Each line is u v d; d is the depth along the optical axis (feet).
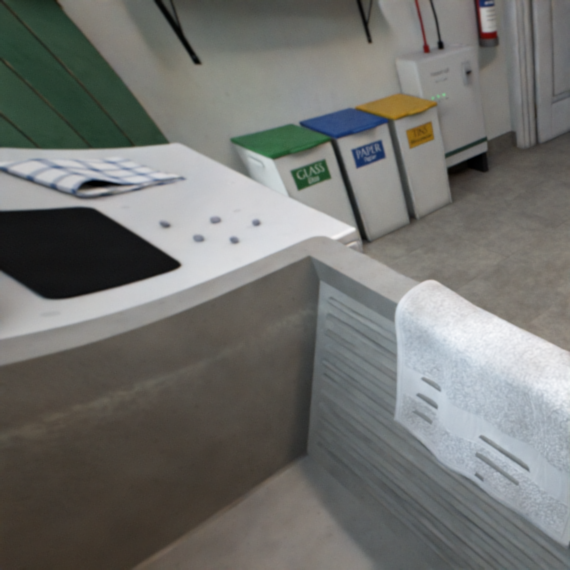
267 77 7.278
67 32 5.749
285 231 2.551
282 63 7.351
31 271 2.240
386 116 7.750
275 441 2.436
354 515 2.327
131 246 2.431
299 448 2.567
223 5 6.797
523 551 1.737
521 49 9.984
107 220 2.614
